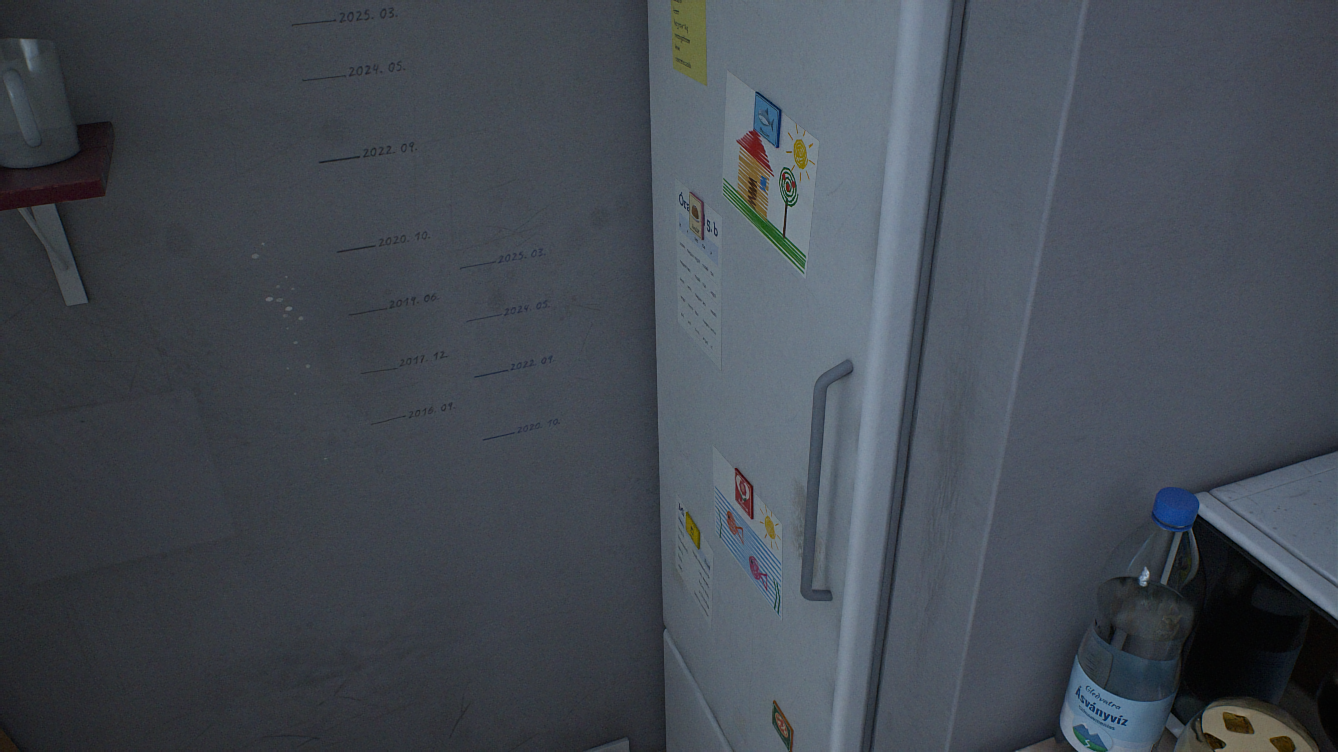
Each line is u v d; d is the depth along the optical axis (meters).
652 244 1.580
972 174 0.815
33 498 1.418
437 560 1.721
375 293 1.455
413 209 1.417
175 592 1.570
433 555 1.713
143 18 1.191
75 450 1.407
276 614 1.656
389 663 1.791
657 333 1.563
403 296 1.473
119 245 1.301
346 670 1.764
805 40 0.966
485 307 1.528
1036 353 0.813
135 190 1.277
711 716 1.731
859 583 1.121
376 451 1.579
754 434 1.284
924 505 0.988
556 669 1.947
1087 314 0.813
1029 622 0.990
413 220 1.424
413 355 1.523
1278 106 0.779
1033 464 0.878
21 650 1.523
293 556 1.615
